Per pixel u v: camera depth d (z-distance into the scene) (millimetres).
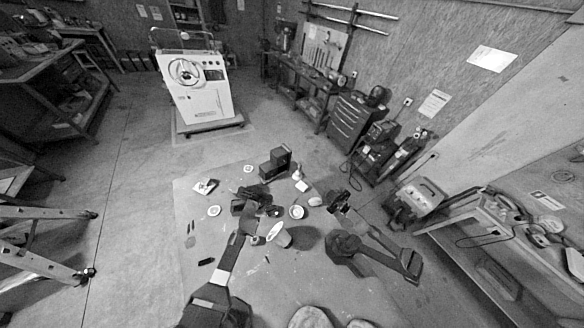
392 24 1701
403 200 1673
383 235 565
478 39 1193
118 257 1169
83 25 2687
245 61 4882
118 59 3183
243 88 3729
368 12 1833
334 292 694
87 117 1884
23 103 1610
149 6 3010
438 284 1473
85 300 971
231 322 513
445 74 1457
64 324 881
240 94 3482
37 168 1285
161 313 1012
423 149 1872
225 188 965
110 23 2896
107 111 2327
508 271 1457
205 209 850
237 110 2693
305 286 692
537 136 1088
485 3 1096
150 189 1611
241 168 1096
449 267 1613
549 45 928
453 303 1373
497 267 1388
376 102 1918
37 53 1530
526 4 949
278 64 3272
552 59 935
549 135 1039
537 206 1174
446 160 1686
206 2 3417
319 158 2462
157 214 1456
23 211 874
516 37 1030
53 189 1403
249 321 570
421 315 1272
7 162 1195
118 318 951
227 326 504
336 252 788
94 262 1119
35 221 931
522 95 1092
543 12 907
